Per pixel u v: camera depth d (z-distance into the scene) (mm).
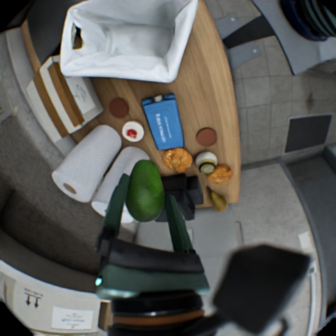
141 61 183
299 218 812
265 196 1164
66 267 257
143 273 59
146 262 68
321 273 310
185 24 103
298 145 1233
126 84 290
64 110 223
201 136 377
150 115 323
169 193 445
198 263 90
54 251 253
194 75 266
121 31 176
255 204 1156
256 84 899
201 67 249
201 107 324
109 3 69
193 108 328
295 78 720
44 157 312
